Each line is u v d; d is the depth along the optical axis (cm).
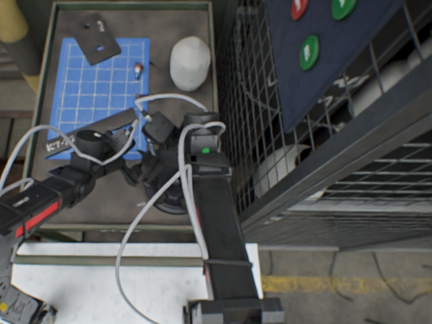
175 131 61.7
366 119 31.6
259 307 29.7
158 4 100.5
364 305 148.3
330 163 39.3
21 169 173.7
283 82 52.7
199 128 48.4
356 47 32.8
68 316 70.1
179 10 102.7
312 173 43.2
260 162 168.2
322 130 130.4
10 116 185.9
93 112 89.3
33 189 48.5
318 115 116.3
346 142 35.0
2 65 184.7
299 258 156.0
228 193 41.2
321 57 40.1
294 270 154.1
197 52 79.0
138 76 93.4
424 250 148.6
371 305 148.3
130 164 83.9
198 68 81.2
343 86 98.8
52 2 107.1
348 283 151.8
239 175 171.6
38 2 107.1
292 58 49.1
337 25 36.4
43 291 71.9
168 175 78.0
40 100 88.7
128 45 97.5
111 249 75.1
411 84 25.9
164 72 94.2
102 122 86.9
